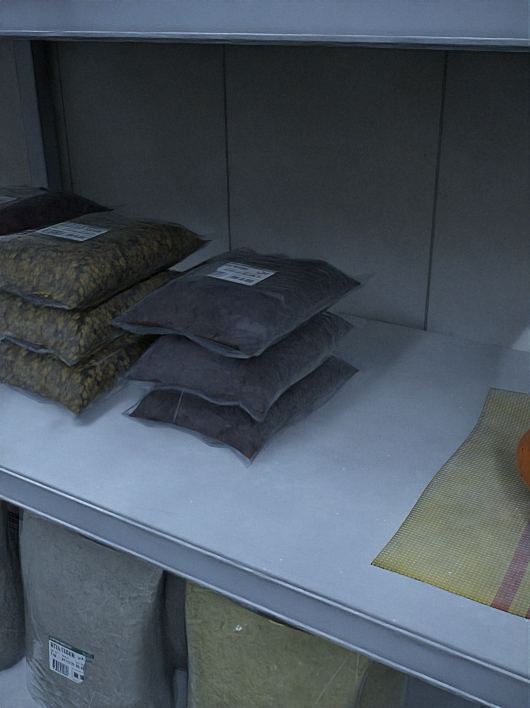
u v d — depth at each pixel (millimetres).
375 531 524
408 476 583
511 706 426
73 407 653
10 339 722
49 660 773
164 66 897
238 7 361
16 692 852
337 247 864
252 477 585
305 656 636
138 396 705
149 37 389
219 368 594
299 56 806
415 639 442
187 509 549
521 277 768
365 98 785
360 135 803
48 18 421
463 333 823
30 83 974
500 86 714
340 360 695
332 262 875
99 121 977
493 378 729
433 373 740
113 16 399
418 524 529
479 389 709
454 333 828
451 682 443
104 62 940
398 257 830
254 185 892
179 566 534
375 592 471
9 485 609
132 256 676
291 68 815
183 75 888
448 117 749
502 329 798
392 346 797
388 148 792
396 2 323
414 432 642
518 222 750
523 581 476
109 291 662
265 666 641
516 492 561
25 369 697
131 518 543
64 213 838
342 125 809
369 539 517
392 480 579
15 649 877
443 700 837
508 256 767
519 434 634
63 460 609
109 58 934
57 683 777
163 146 939
